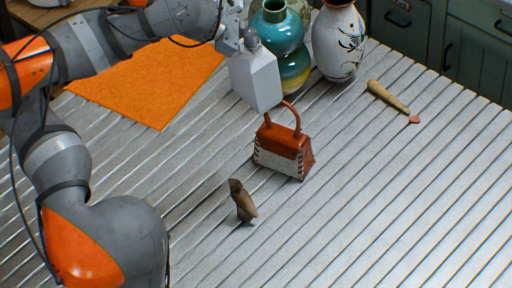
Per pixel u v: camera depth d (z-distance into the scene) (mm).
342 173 2829
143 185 2838
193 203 2788
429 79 3041
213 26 2402
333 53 2909
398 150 2871
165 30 2311
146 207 2200
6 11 3109
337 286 2594
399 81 3042
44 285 2642
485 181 2785
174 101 3034
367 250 2675
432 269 2612
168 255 2316
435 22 3464
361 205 2754
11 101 2258
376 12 3641
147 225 2166
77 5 3394
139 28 2295
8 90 2234
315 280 2623
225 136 2938
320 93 3027
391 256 2644
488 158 2836
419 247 2657
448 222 2704
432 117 2944
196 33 2394
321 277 2614
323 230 2708
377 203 2756
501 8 3178
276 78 2568
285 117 2973
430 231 2703
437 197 2762
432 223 2704
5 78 2222
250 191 2805
